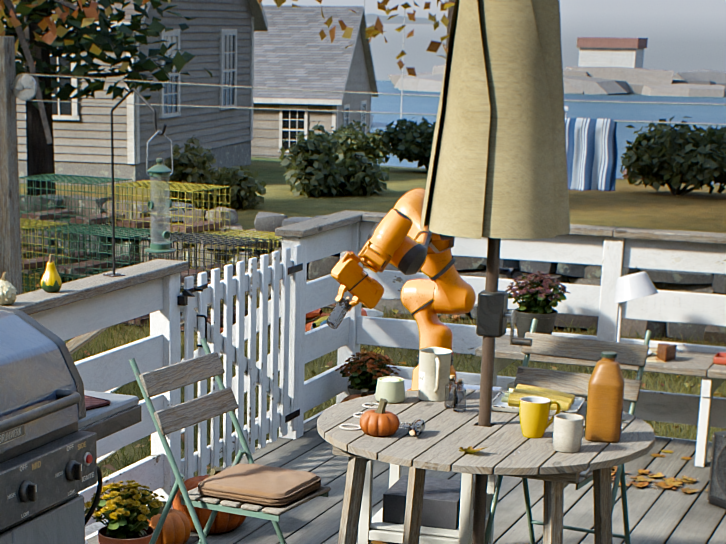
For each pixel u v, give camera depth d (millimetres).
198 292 6591
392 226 4832
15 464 3825
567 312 7840
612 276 7677
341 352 8336
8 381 3860
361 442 4700
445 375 5205
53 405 3869
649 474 7199
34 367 3968
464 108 4541
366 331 8283
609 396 4687
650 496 6878
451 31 4634
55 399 4008
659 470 7286
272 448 7575
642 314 7697
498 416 5033
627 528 5819
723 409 7661
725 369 7201
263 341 7214
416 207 5092
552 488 4566
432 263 5422
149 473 6476
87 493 6041
